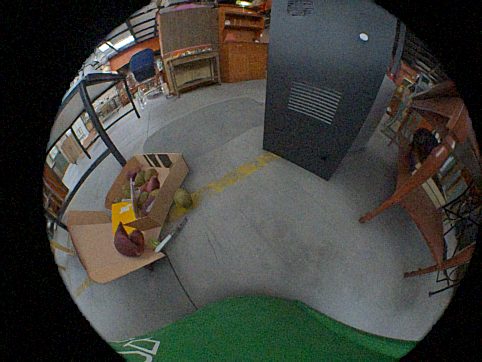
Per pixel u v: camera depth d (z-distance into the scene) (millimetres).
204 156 644
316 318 146
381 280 301
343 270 354
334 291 312
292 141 541
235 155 651
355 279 328
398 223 449
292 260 385
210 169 592
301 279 347
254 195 522
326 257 387
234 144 705
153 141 754
